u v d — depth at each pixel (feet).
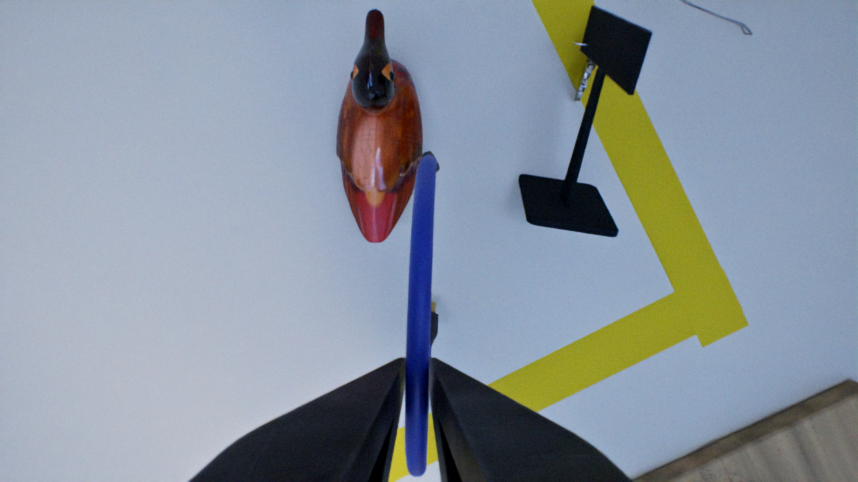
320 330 1.132
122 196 1.105
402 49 1.050
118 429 1.175
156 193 1.102
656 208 1.077
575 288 1.105
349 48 1.053
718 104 1.048
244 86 1.068
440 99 1.061
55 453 1.186
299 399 1.154
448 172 1.080
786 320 1.101
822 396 1.104
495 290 1.110
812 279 1.089
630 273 1.097
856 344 1.104
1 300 1.142
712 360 1.117
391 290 1.116
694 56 1.037
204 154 1.089
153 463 1.183
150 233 1.114
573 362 1.125
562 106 1.056
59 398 1.169
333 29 1.049
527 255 1.098
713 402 1.129
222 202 1.101
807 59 1.032
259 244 1.110
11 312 1.145
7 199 1.112
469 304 1.115
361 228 0.997
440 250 1.102
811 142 1.053
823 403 1.086
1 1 1.059
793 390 1.121
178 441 1.175
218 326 1.137
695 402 1.130
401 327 1.126
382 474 0.369
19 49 1.071
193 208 1.104
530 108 1.059
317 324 1.130
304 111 1.072
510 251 1.098
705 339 1.110
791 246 1.081
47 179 1.104
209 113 1.077
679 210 1.076
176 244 1.115
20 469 1.194
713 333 1.108
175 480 1.187
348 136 0.978
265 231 1.106
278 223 1.103
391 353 1.134
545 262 1.099
